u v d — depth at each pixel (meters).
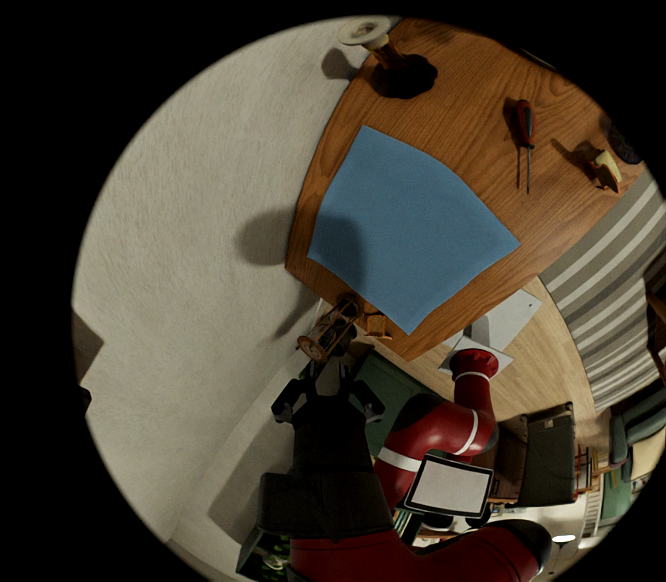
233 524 0.432
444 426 0.367
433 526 0.255
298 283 0.653
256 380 0.859
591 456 1.276
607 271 0.370
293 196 0.296
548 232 0.172
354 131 0.180
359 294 0.403
